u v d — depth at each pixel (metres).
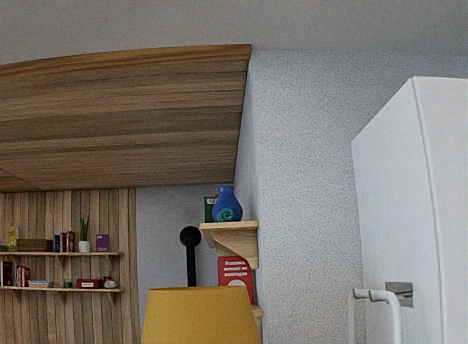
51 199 4.009
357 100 1.590
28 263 3.852
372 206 1.339
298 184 1.507
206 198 2.022
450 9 1.319
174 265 3.911
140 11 1.319
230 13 1.372
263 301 1.526
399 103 1.084
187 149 2.922
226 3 1.312
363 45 1.605
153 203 4.037
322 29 1.489
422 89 0.974
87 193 4.037
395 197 1.147
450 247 0.887
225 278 1.829
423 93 0.972
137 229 3.975
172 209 4.031
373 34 1.519
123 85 1.868
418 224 1.001
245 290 1.154
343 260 1.450
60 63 1.546
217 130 2.567
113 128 2.415
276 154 1.529
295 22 1.440
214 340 1.010
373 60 1.635
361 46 1.614
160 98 2.045
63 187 3.915
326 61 1.624
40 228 3.938
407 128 1.045
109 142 2.664
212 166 3.422
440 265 0.885
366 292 1.116
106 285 3.662
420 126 0.974
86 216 3.985
